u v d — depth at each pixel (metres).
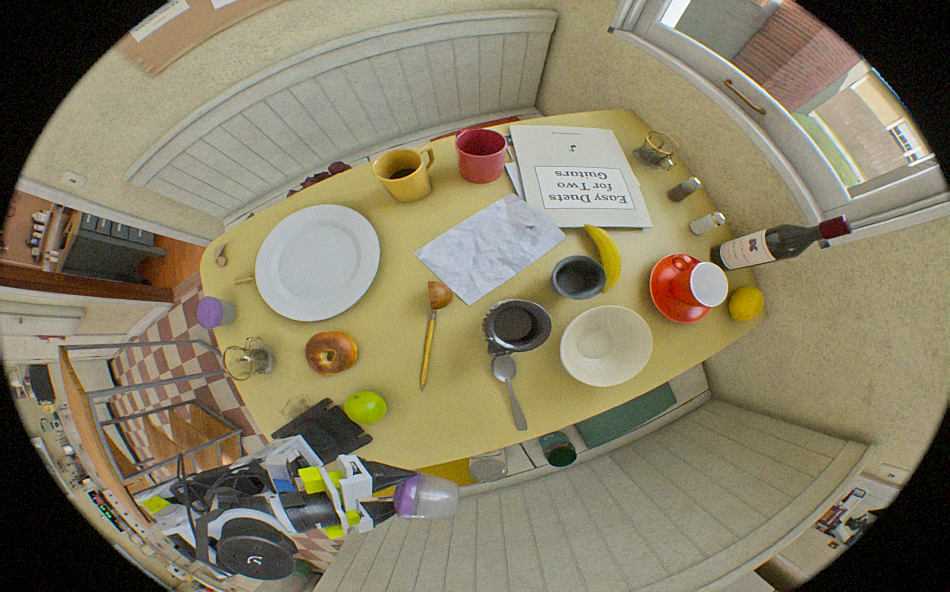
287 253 0.451
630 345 0.410
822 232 0.202
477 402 0.430
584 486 0.575
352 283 0.435
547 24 0.385
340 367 0.411
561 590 0.201
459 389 0.432
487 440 0.422
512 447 0.716
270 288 0.433
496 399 0.431
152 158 0.322
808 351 0.338
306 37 0.275
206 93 0.282
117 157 0.227
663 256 0.455
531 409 0.428
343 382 0.433
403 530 0.531
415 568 0.339
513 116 0.828
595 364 0.419
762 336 0.479
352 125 0.669
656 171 0.475
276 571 0.058
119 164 0.253
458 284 0.448
